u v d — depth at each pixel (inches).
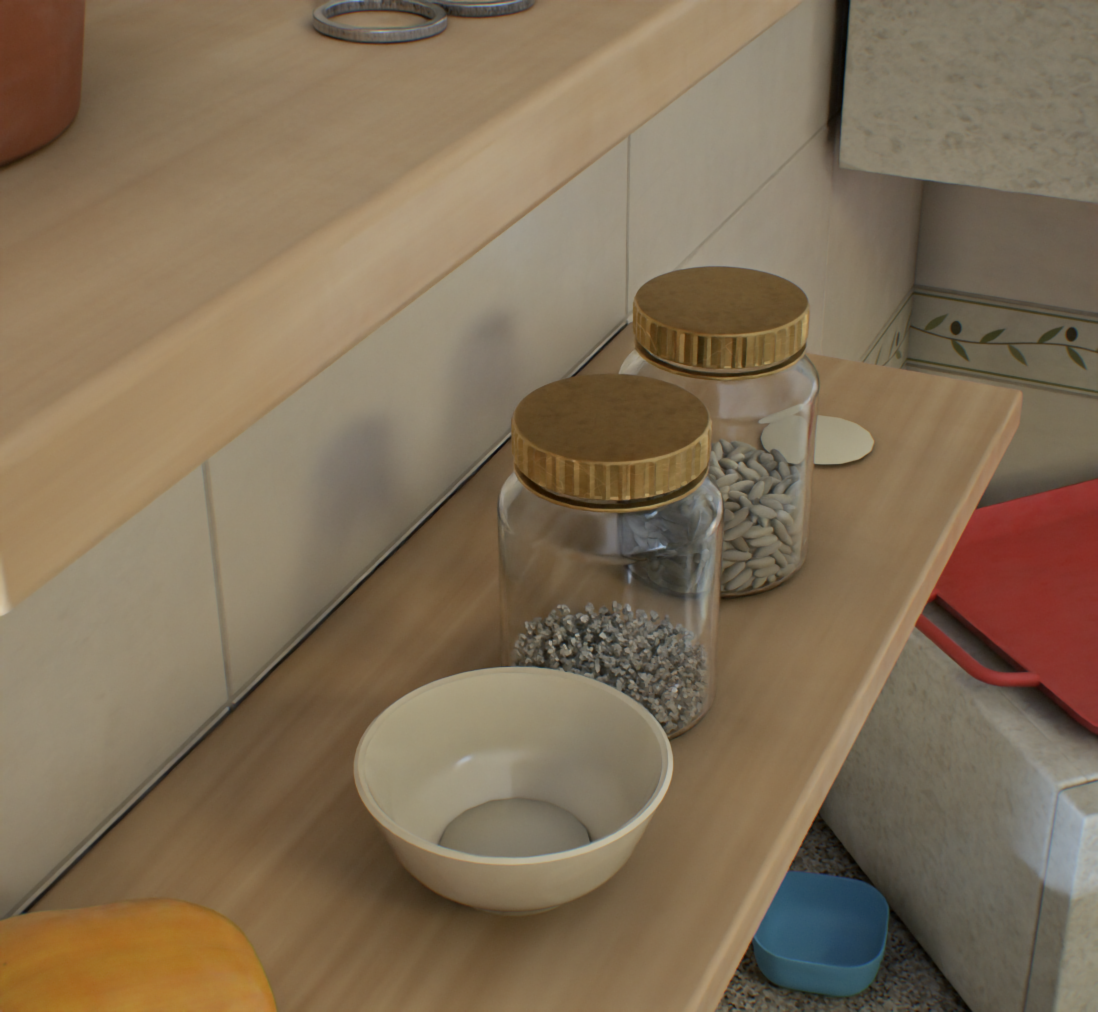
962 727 50.47
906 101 50.97
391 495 32.00
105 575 24.69
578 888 23.22
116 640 25.23
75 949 19.12
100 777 25.53
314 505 29.56
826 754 27.12
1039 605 53.39
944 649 50.20
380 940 23.77
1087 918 47.22
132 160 12.17
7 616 22.95
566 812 25.45
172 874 24.93
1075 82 48.79
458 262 12.63
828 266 55.81
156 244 10.86
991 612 53.09
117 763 25.84
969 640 52.14
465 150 12.42
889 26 50.24
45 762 24.29
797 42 48.45
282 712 28.13
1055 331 65.82
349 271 11.25
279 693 28.56
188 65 14.07
